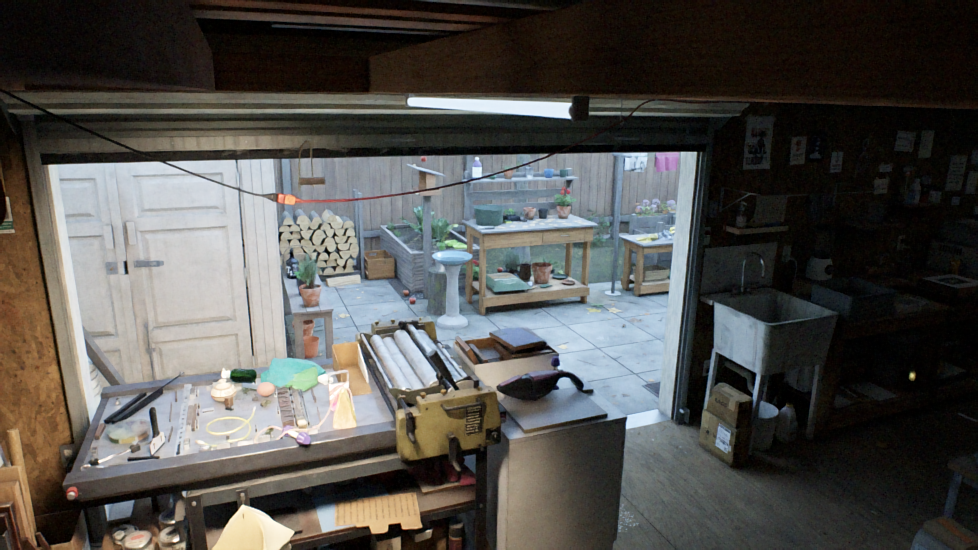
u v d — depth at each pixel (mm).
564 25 1039
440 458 2525
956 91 479
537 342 3119
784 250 4312
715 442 3853
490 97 2904
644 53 845
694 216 3949
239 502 2247
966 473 2639
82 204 3821
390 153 3088
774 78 645
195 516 2198
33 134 2512
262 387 2649
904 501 3440
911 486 3577
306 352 5188
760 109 3941
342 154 3004
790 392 4698
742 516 3310
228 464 2185
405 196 8598
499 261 8371
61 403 2853
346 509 2547
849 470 3736
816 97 600
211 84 1931
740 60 686
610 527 2946
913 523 3254
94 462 2128
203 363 4392
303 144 2916
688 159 3932
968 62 469
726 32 702
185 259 4183
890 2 522
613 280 7037
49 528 2364
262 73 2390
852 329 3843
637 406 4500
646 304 6744
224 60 2330
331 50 2635
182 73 802
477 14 1173
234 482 2263
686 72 770
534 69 1154
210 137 2775
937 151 4671
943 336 4292
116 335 4071
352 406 2503
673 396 4277
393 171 8452
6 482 1849
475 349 3118
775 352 3683
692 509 3365
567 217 6727
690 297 4070
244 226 4277
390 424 2429
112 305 4017
